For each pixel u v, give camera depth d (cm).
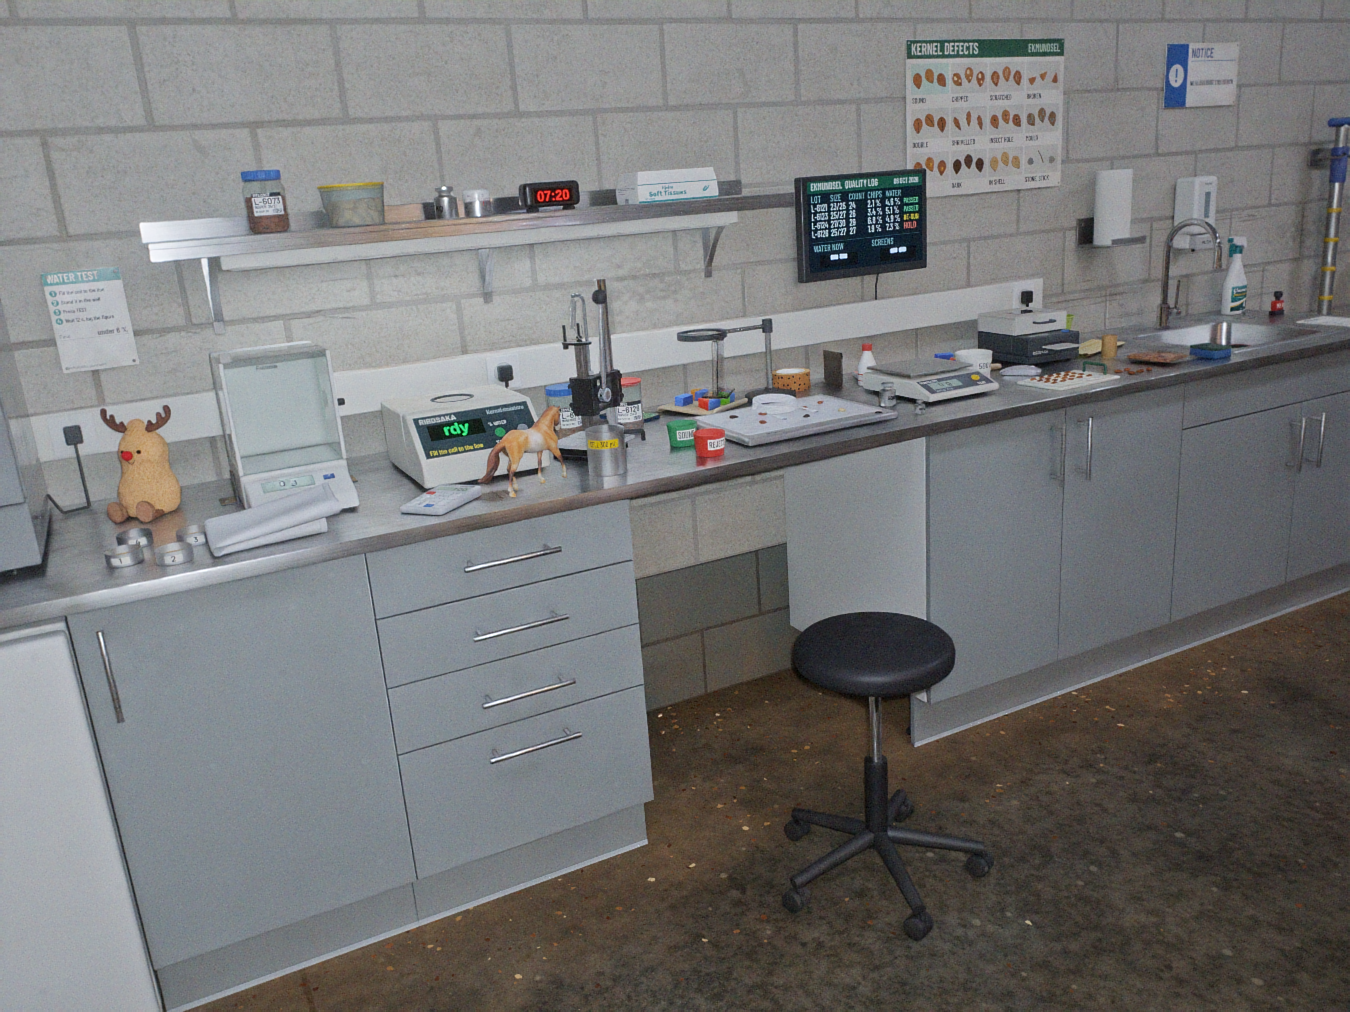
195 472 248.2
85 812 186.3
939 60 315.9
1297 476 331.4
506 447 214.8
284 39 236.9
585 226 257.1
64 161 223.3
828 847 249.6
